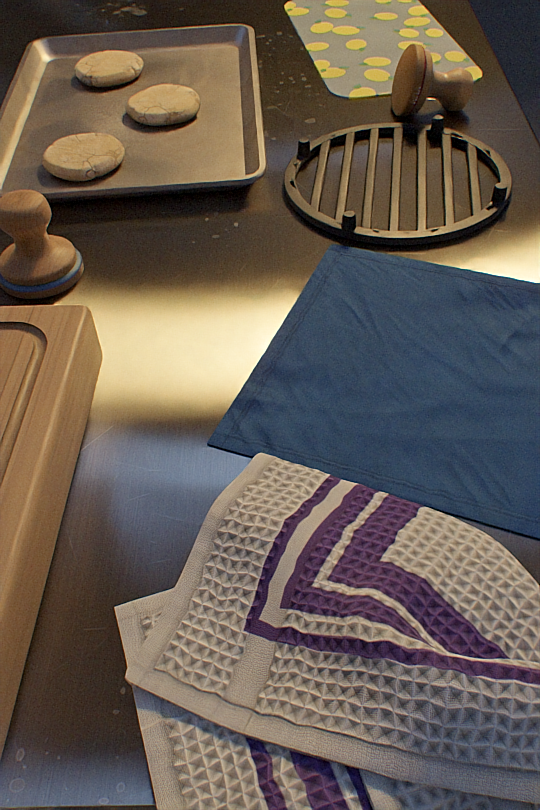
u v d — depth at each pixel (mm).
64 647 360
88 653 357
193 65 809
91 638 362
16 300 546
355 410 455
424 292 528
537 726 293
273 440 441
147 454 440
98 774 320
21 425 400
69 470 420
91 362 466
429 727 293
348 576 349
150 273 560
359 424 447
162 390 476
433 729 292
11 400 414
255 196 627
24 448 389
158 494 420
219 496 397
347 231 573
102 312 532
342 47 822
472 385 464
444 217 582
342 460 429
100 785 317
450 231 567
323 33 851
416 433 440
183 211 616
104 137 678
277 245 577
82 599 377
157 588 379
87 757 325
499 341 490
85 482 428
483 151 645
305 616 339
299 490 398
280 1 932
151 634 355
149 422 457
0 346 445
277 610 348
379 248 569
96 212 621
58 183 653
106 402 471
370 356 486
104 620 369
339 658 318
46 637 364
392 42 825
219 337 508
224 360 492
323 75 776
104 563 391
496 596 344
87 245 589
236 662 342
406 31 844
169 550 394
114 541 400
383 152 667
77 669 352
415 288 532
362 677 309
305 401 462
